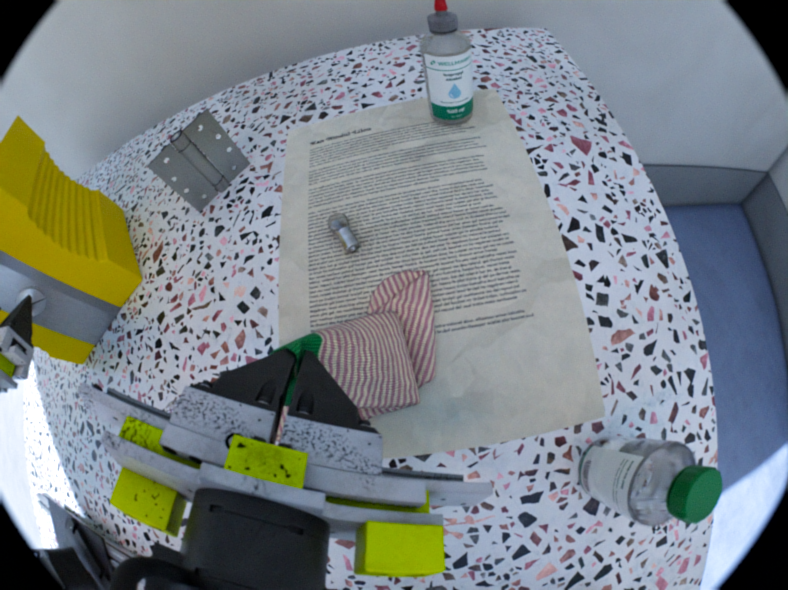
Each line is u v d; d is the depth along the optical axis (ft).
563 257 0.987
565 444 0.804
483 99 1.276
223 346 1.107
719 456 2.433
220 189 1.350
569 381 0.862
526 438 0.835
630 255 0.941
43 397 1.265
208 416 0.383
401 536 0.324
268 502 0.303
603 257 0.960
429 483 0.438
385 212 1.160
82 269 0.992
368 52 1.559
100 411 0.363
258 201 1.301
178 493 0.346
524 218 1.056
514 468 0.813
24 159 0.678
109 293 1.181
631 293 0.902
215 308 1.167
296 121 1.438
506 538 0.741
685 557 0.528
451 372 0.940
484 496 0.451
